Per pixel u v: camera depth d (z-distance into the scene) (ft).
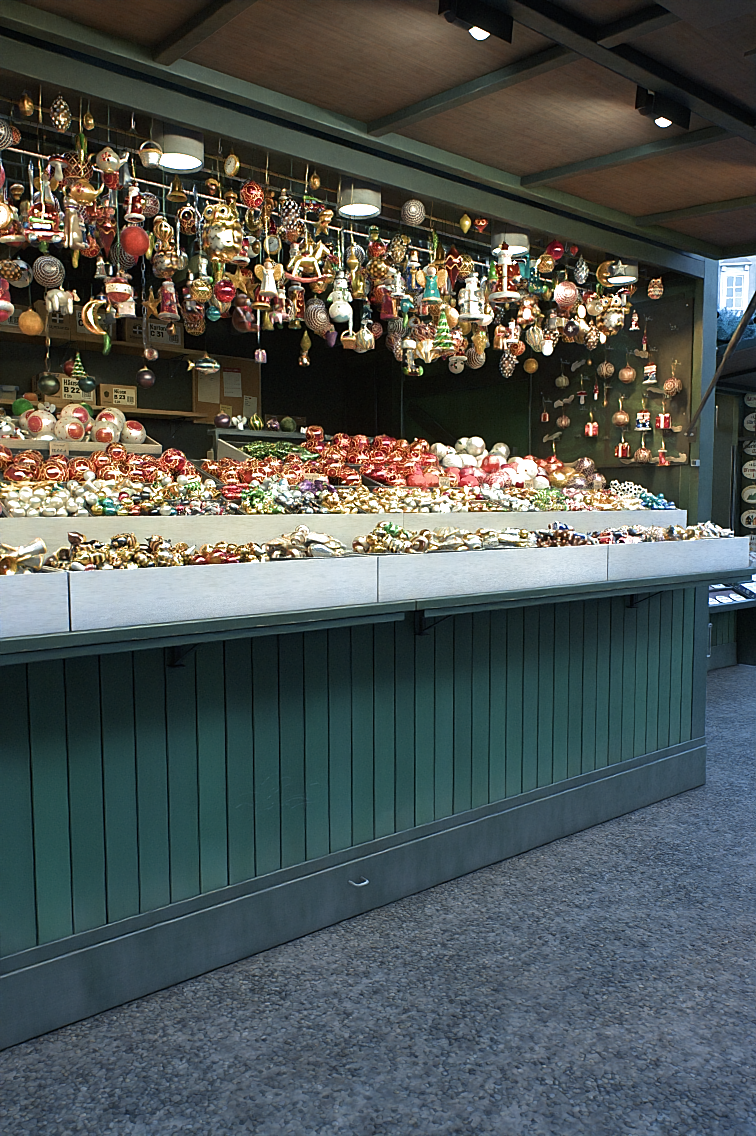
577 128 6.523
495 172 7.624
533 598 7.499
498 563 7.275
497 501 9.062
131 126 6.714
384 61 5.566
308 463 8.665
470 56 5.410
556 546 7.900
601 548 8.150
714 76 5.466
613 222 8.773
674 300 10.933
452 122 6.570
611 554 8.254
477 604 7.066
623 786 9.925
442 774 8.148
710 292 10.479
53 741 5.817
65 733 5.868
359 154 7.080
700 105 5.731
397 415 15.586
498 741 8.609
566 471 11.176
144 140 6.973
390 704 7.685
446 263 8.013
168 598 5.407
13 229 6.308
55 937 5.910
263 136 6.514
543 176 7.603
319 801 7.254
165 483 6.991
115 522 6.012
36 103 6.326
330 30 5.181
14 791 5.679
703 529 9.756
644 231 9.064
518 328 10.202
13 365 13.008
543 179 7.606
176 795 6.420
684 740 10.765
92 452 7.615
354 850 7.496
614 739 9.837
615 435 11.722
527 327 12.905
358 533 7.361
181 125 6.160
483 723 8.453
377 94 6.119
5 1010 5.682
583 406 12.135
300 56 5.574
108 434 7.677
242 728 6.738
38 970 5.802
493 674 8.502
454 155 7.305
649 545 8.638
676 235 9.412
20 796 5.706
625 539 8.548
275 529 6.837
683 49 5.127
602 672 9.621
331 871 7.322
